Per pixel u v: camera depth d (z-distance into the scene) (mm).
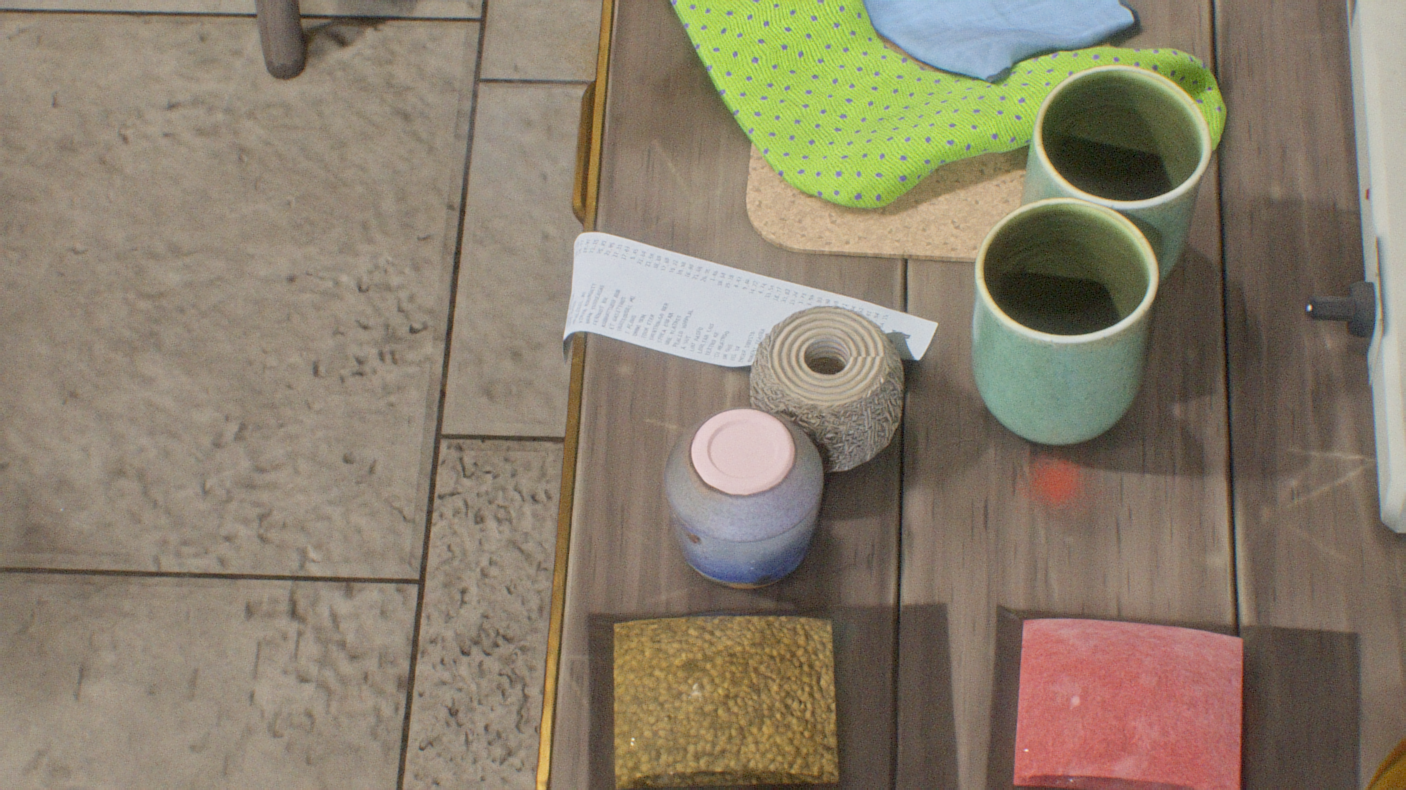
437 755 2581
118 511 2706
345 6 2981
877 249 1745
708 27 1806
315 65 2945
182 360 2783
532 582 2660
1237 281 1732
